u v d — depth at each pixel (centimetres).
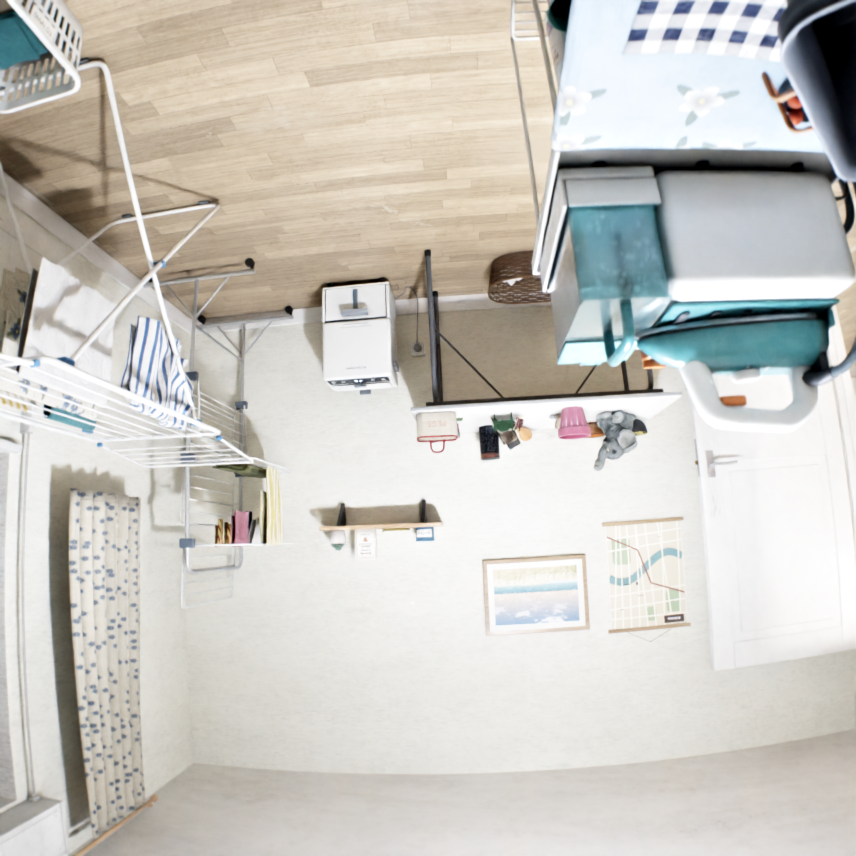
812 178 61.5
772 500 268.4
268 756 281.9
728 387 280.5
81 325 142.2
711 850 172.7
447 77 157.1
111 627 207.8
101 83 144.6
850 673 260.9
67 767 187.5
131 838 195.2
